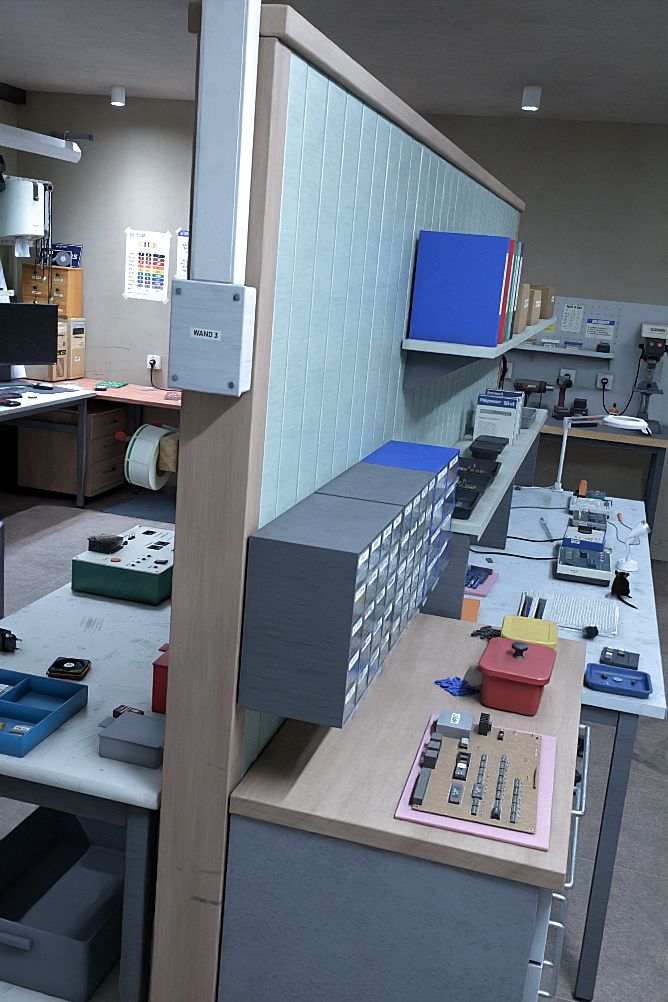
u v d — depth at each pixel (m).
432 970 1.376
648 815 3.155
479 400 3.176
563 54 3.902
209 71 1.155
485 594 2.712
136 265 6.341
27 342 5.919
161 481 1.372
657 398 5.645
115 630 2.024
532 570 3.004
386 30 3.754
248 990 1.466
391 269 1.921
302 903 1.410
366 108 1.585
